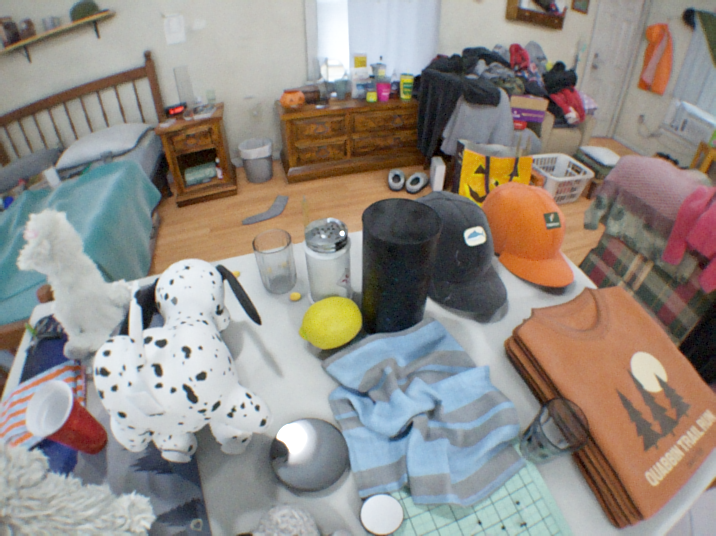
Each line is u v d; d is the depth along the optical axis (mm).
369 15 2058
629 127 3410
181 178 2106
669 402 353
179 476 357
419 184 2274
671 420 335
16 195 1448
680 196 1005
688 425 322
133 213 1476
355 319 492
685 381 372
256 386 467
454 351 483
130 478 344
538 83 2111
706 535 467
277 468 365
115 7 1517
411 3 2046
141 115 2047
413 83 2292
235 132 2465
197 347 279
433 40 2311
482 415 421
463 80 1859
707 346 913
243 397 319
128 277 1293
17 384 421
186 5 1701
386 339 510
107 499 280
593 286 611
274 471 363
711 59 2039
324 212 2125
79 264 442
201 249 1869
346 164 2440
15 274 948
